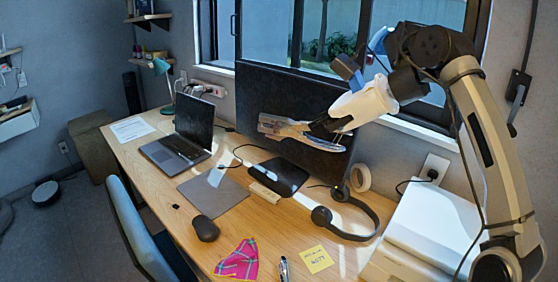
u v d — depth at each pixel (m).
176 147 1.041
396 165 0.737
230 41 2.929
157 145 1.054
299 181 0.860
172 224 0.667
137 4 1.437
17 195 1.434
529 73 0.342
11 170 1.362
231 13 2.757
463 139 0.545
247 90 0.868
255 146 1.105
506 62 0.386
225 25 2.766
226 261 0.545
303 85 0.665
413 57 0.262
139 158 0.977
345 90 0.569
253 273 0.529
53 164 1.721
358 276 0.518
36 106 1.444
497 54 0.399
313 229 0.672
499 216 0.142
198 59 1.376
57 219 1.374
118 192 0.600
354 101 0.346
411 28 0.287
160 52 1.485
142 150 1.009
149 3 1.336
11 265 0.877
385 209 0.736
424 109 0.666
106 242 1.299
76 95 1.741
